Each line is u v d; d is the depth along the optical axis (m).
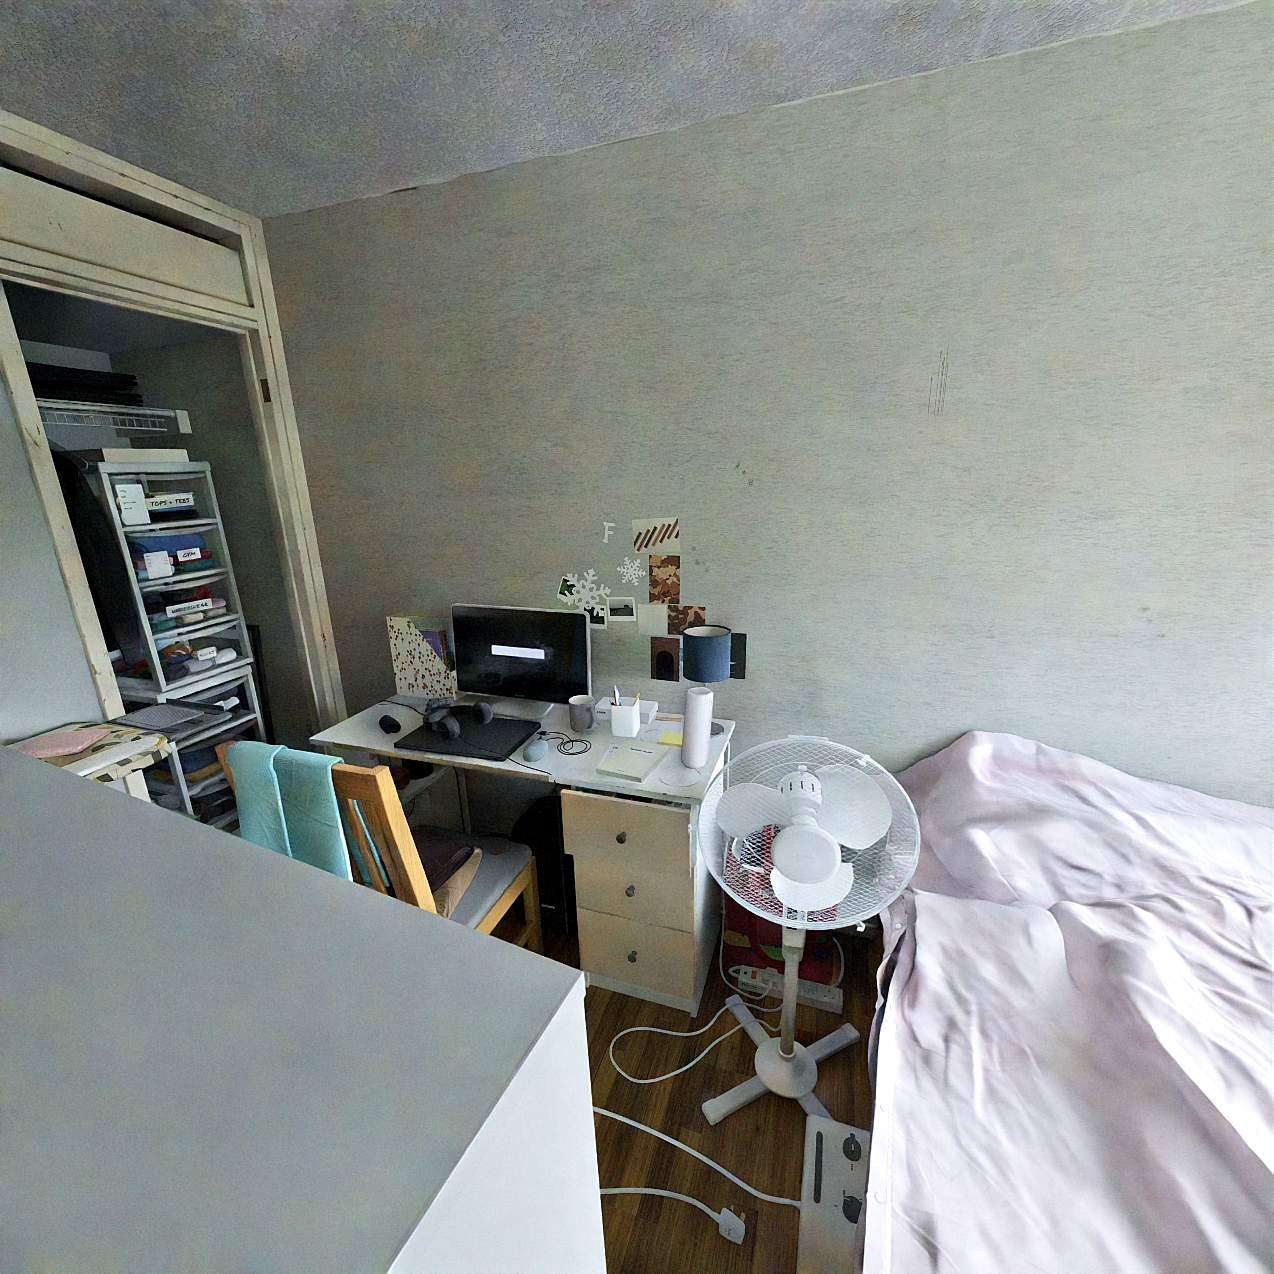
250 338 1.999
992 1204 0.793
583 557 1.906
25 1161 0.262
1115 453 1.386
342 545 2.217
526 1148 0.310
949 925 1.146
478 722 1.827
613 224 1.608
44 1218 0.242
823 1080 1.483
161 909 0.411
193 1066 0.301
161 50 1.188
